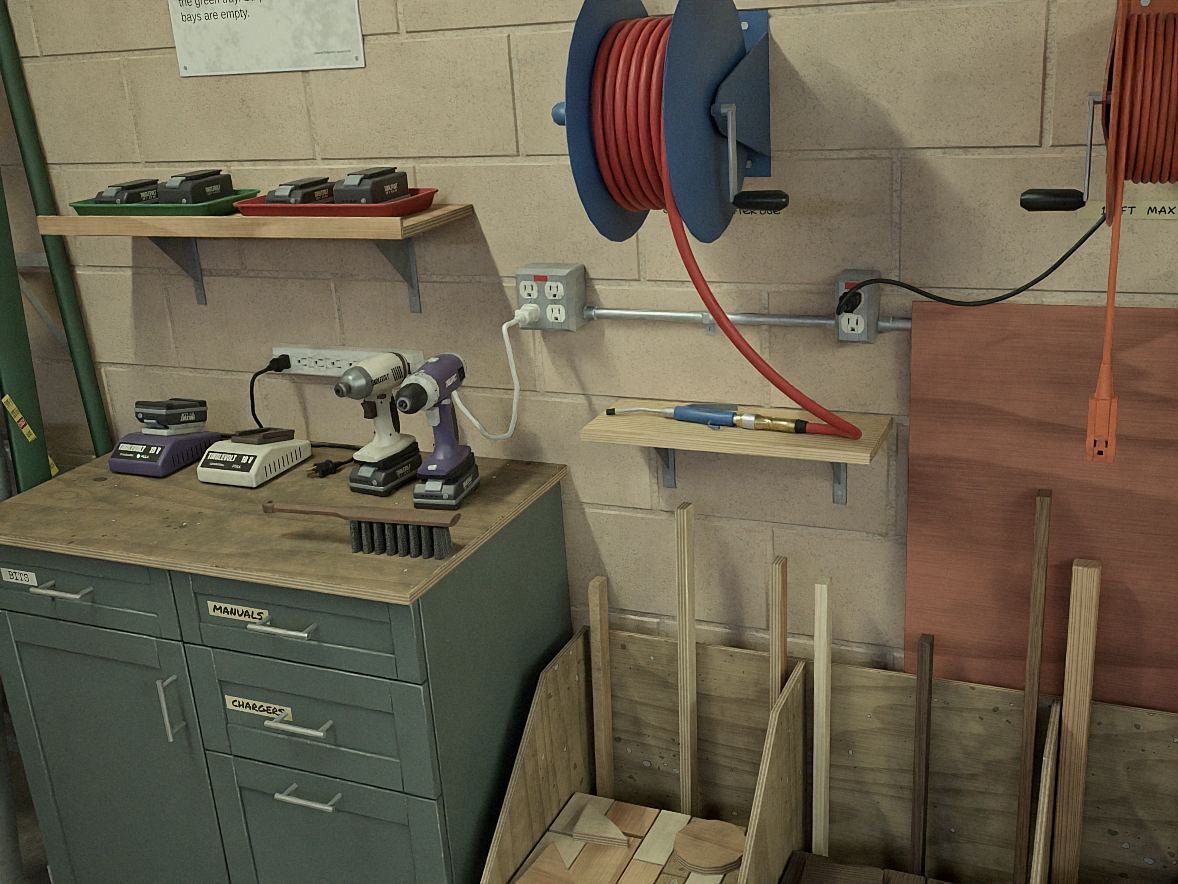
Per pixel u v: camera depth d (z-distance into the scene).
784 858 2.010
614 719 2.244
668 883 1.947
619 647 2.187
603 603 2.152
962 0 1.697
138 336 2.510
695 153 1.606
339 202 2.016
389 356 2.104
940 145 1.767
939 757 2.002
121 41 2.286
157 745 2.113
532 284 2.031
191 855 2.175
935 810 2.037
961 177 1.770
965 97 1.733
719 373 2.021
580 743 2.213
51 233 2.203
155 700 2.077
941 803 2.029
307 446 2.299
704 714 2.160
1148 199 1.682
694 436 1.899
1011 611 1.916
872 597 2.042
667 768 2.232
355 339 2.294
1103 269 1.734
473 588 1.935
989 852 2.023
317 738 1.949
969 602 1.939
